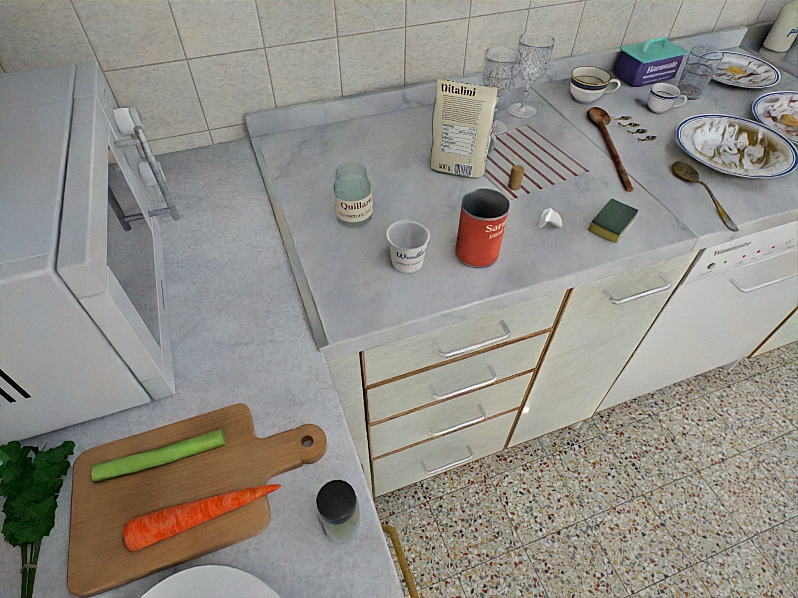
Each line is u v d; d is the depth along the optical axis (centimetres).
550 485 146.9
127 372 60.3
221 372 70.7
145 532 52.7
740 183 98.0
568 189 96.7
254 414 66.5
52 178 55.7
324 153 104.4
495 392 111.1
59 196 53.9
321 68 105.4
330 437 64.4
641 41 129.5
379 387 91.0
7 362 52.7
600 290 93.8
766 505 143.3
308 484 60.4
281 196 95.0
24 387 56.1
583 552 135.1
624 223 86.3
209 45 94.7
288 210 92.4
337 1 97.0
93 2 83.8
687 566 132.9
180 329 75.6
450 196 95.2
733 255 102.5
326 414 66.5
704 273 103.9
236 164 103.5
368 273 82.0
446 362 93.4
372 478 122.6
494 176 99.2
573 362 114.2
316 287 79.9
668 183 98.0
